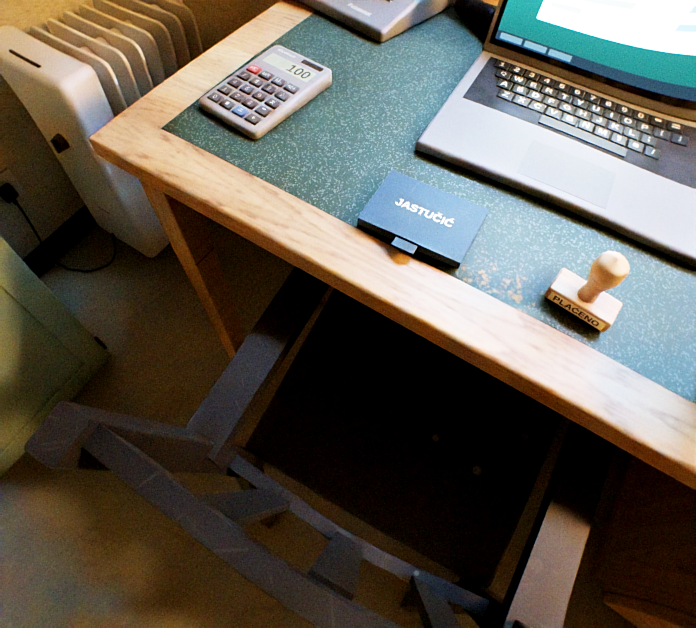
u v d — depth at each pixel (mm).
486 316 418
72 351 966
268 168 508
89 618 907
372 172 507
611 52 539
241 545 233
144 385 1163
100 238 1396
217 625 905
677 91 533
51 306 857
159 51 988
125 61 881
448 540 589
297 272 554
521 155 503
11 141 1061
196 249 724
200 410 467
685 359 399
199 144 526
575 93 563
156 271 1338
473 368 710
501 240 462
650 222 459
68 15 938
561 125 529
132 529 993
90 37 893
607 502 1035
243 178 500
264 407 1139
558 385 386
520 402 684
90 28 927
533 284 436
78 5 960
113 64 908
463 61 618
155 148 522
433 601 383
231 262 1359
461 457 643
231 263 1357
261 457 639
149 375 1177
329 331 738
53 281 1316
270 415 668
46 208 1236
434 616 328
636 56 531
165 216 657
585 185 482
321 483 622
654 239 449
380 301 430
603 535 994
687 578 723
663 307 426
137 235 1179
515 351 401
